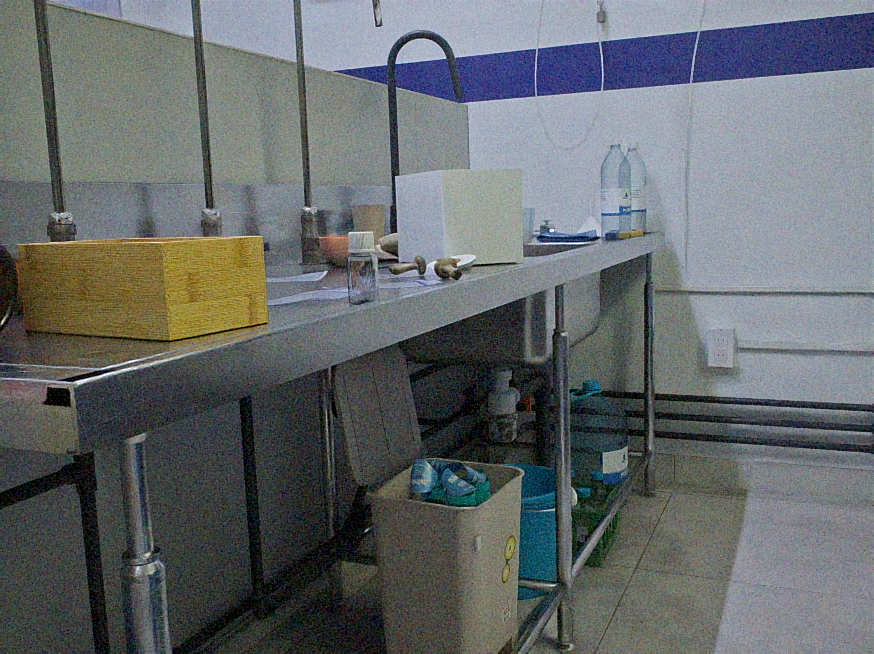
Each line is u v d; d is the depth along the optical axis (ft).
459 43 9.217
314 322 2.562
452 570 5.056
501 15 8.994
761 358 8.459
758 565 7.044
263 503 5.977
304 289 3.936
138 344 2.382
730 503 8.488
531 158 9.082
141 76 4.806
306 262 5.796
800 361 8.322
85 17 4.431
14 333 2.714
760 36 8.055
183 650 4.704
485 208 5.083
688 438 8.719
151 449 4.949
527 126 9.051
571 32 8.733
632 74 8.557
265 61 5.877
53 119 3.826
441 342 6.236
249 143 5.734
